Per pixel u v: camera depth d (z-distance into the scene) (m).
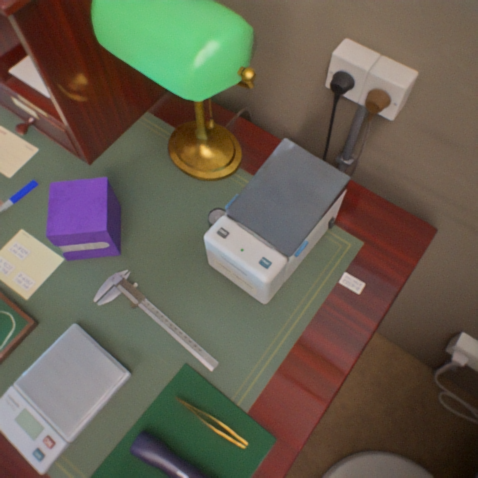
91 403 0.662
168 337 0.731
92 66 0.744
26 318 0.731
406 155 0.814
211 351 0.720
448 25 0.594
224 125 0.916
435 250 0.971
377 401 1.399
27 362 0.717
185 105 0.940
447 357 1.315
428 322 1.228
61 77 0.704
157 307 0.753
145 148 0.894
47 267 0.786
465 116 0.680
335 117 0.853
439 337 1.254
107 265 0.787
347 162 0.905
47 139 0.907
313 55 0.772
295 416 0.677
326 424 1.372
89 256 0.785
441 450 1.337
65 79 0.712
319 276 0.773
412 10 0.608
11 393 0.677
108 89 0.804
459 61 0.621
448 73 0.645
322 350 0.719
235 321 0.741
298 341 0.725
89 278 0.777
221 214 0.806
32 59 0.652
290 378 0.701
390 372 1.436
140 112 0.917
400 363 1.447
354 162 0.917
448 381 1.421
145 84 0.882
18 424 0.661
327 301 0.754
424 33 0.622
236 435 0.658
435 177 0.811
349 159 0.908
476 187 0.770
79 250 0.767
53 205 0.731
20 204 0.842
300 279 0.771
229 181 0.858
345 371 0.704
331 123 0.784
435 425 1.367
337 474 1.288
